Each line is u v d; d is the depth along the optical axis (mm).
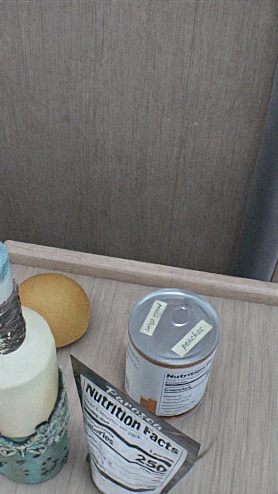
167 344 531
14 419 438
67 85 1104
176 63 1032
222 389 628
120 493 482
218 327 545
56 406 466
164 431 406
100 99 1116
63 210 1352
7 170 1290
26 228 1417
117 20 987
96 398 442
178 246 1374
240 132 1117
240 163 1171
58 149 1224
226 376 640
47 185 1303
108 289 713
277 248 1185
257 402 619
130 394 596
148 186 1257
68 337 635
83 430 588
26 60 1075
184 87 1066
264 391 628
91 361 645
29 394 421
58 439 497
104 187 1280
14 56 1072
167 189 1254
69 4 977
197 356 524
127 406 420
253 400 620
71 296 641
